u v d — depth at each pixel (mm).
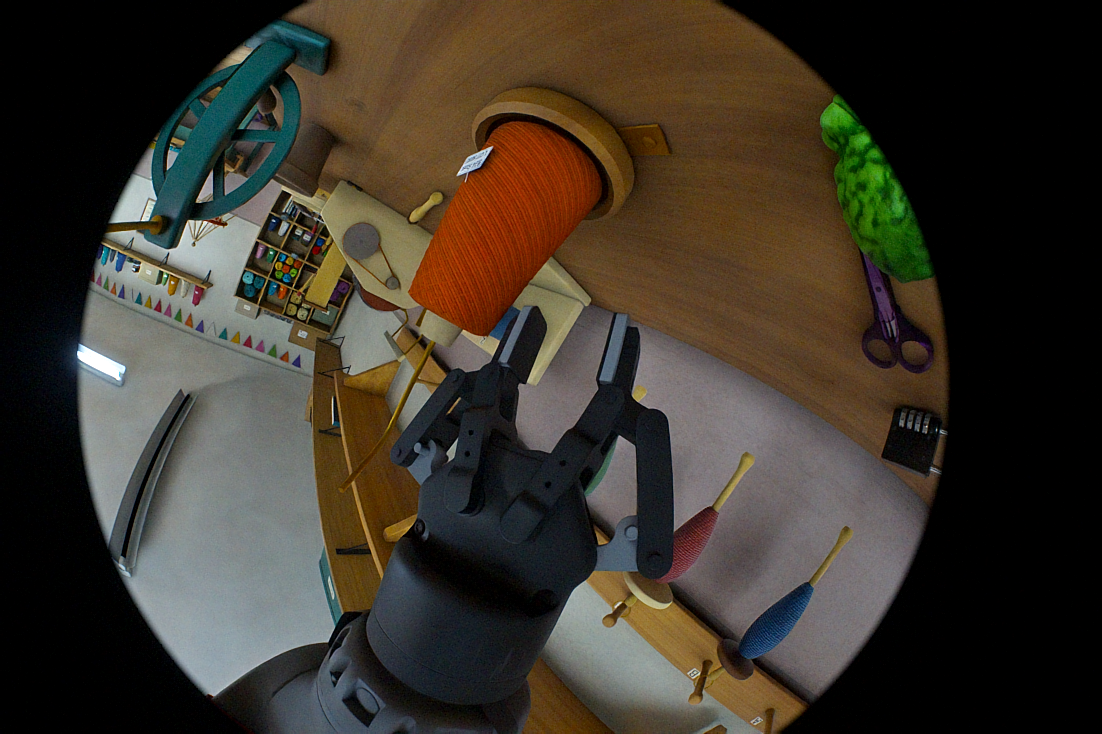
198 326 1671
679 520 349
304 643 657
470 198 139
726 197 112
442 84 124
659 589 258
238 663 339
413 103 155
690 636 239
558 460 95
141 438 632
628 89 81
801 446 253
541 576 83
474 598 69
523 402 624
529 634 68
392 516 560
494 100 117
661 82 66
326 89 137
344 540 736
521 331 136
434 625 64
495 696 59
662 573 68
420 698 54
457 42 79
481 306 159
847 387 141
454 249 145
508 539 86
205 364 1579
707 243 165
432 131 197
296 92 98
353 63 100
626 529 80
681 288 257
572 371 561
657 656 275
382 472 681
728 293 201
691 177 117
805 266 103
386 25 62
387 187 434
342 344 2185
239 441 1365
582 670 336
